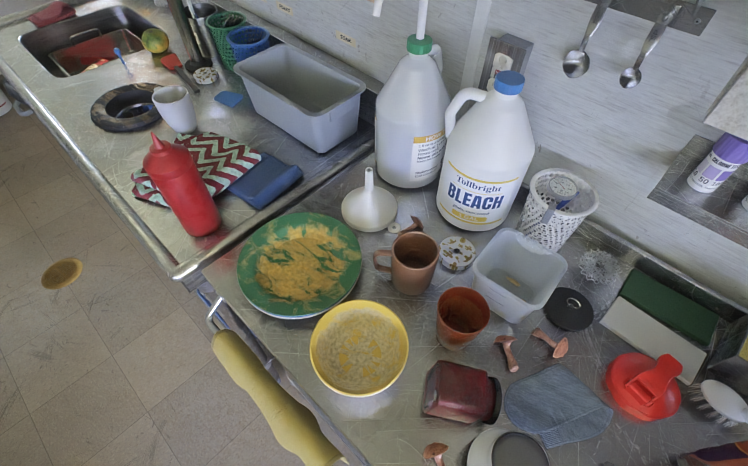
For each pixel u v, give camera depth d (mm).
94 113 1031
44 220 1952
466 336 650
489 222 756
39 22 1357
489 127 619
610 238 735
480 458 467
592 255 711
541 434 557
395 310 678
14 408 1411
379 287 706
